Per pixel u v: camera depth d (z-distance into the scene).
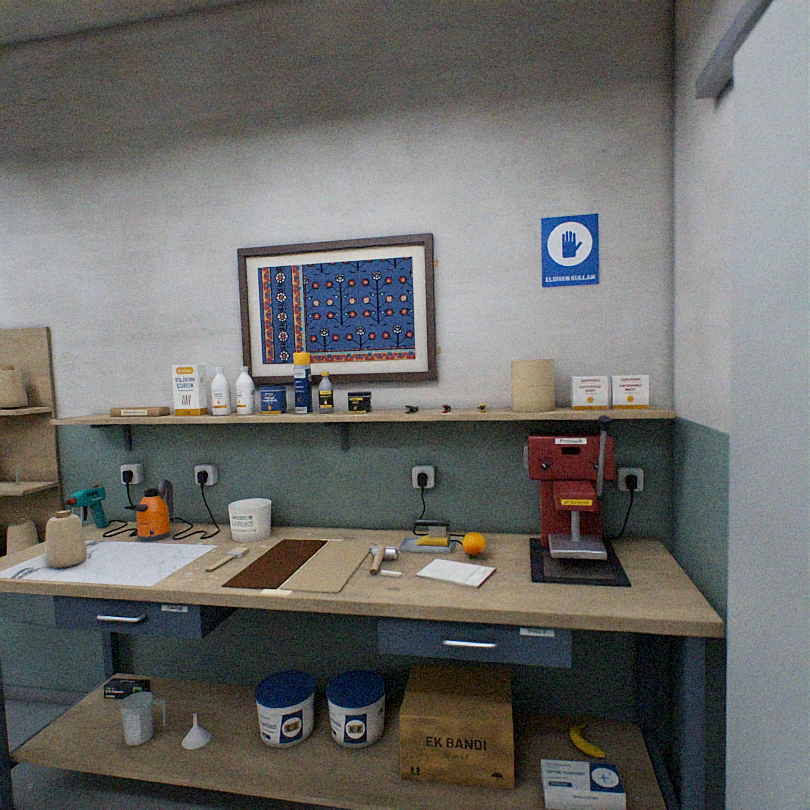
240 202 2.194
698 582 1.681
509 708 1.742
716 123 1.463
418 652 1.534
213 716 2.094
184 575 1.751
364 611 1.516
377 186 2.078
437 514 2.132
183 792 2.006
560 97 1.923
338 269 2.123
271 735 1.904
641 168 1.889
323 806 1.922
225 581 1.690
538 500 2.049
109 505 2.431
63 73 2.309
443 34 1.986
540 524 2.055
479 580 1.616
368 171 2.081
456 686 1.869
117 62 2.255
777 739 1.048
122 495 2.414
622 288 1.932
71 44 2.291
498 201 1.993
